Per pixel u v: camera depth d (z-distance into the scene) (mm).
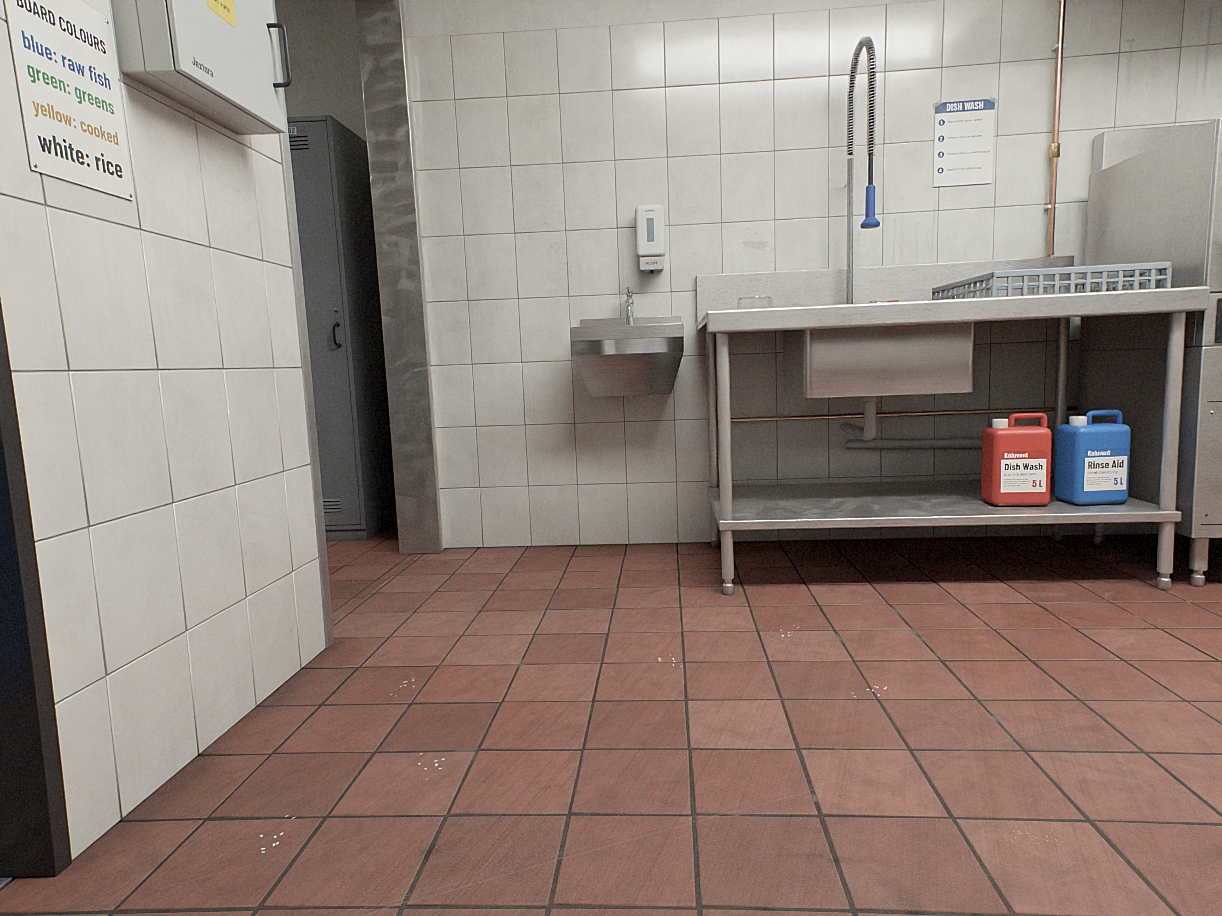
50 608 1152
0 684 1122
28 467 1120
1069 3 2716
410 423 2960
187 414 1479
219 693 1558
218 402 1580
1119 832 1157
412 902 1054
